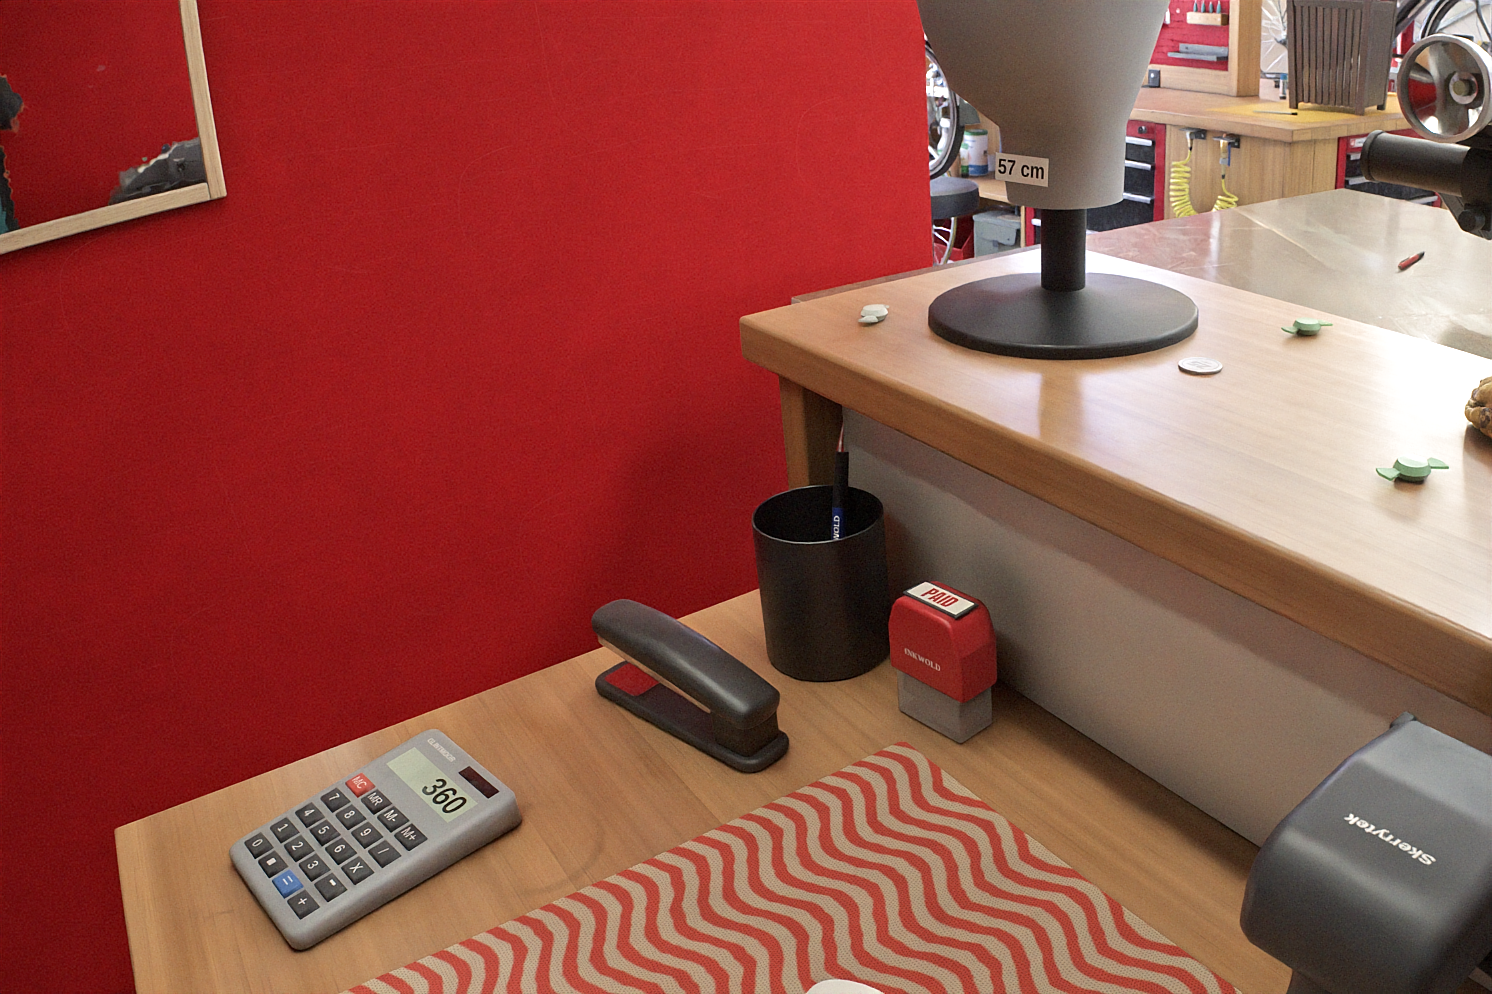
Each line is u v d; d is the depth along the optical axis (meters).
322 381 1.461
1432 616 0.398
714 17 1.651
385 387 1.522
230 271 1.334
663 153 1.676
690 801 0.622
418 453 1.583
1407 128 3.736
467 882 0.559
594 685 0.725
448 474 1.623
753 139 1.763
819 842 0.590
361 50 1.350
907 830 0.598
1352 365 0.639
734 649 0.762
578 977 0.503
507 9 1.454
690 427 1.862
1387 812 0.328
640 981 0.502
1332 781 0.344
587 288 1.672
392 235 1.461
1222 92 4.218
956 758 0.654
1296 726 0.533
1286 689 0.532
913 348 0.680
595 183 1.625
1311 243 1.869
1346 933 0.306
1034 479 0.555
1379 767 0.345
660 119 1.655
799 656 0.719
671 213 1.718
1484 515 0.466
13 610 1.256
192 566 1.411
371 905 0.533
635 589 1.892
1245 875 0.559
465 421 1.615
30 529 1.248
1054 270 0.705
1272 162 3.463
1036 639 0.680
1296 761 0.539
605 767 0.649
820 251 1.909
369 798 0.589
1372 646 0.421
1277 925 0.325
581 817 0.609
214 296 1.330
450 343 1.564
